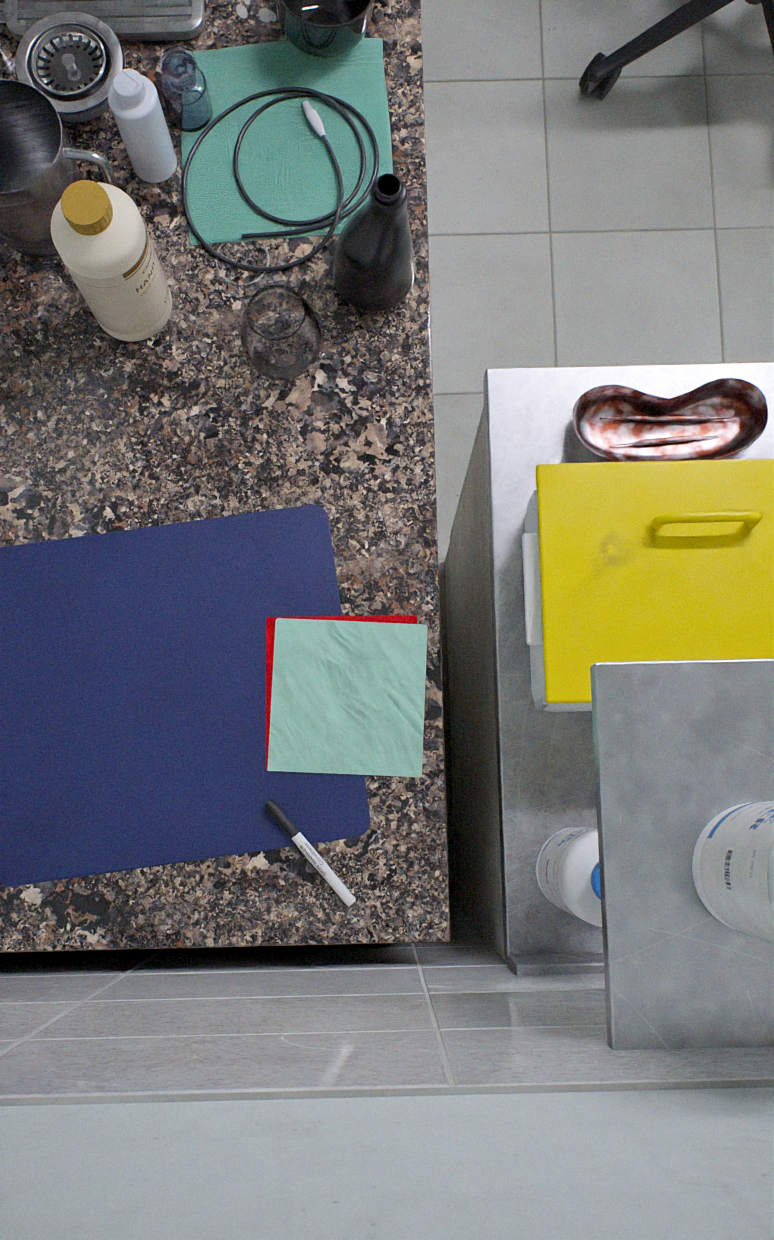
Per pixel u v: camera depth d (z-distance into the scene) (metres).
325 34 1.432
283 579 1.420
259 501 1.434
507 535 1.428
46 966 1.453
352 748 1.392
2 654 1.409
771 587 1.273
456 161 2.448
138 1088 0.781
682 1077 0.778
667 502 1.285
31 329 1.462
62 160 1.328
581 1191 0.570
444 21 2.488
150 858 1.378
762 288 2.413
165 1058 0.877
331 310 1.465
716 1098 0.745
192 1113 0.739
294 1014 1.059
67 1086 0.792
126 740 1.395
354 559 1.425
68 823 1.383
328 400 1.450
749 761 0.896
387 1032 0.960
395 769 1.390
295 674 1.403
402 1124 0.701
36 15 1.493
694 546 1.279
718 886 0.814
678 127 2.458
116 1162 0.637
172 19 1.510
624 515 1.283
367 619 1.414
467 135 2.455
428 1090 0.770
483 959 1.420
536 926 1.369
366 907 1.372
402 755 1.392
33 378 1.454
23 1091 0.781
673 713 0.901
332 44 1.451
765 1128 0.673
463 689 1.935
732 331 2.401
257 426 1.446
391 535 1.428
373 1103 0.753
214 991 1.210
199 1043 0.932
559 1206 0.549
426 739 1.397
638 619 1.269
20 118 1.390
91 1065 0.858
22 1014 1.094
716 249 2.425
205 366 1.456
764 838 0.736
